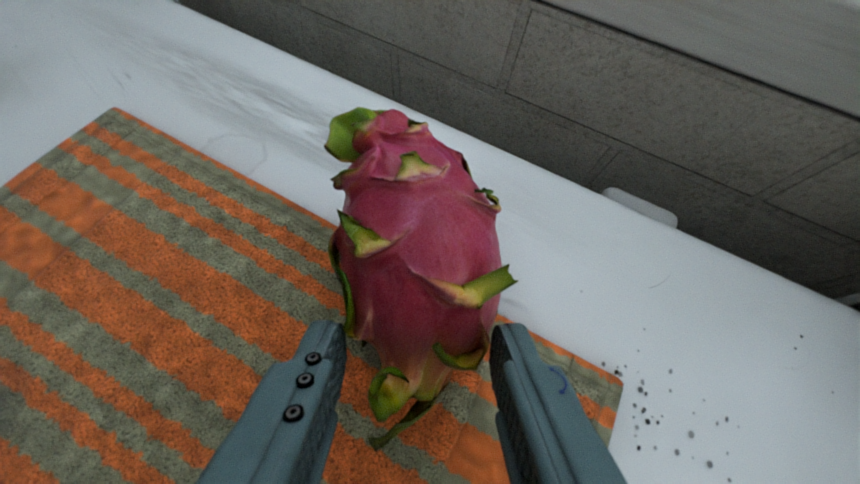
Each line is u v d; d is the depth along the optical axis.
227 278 0.169
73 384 0.146
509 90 0.270
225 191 0.190
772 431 0.159
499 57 0.251
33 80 0.223
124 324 0.157
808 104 0.184
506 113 0.291
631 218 0.205
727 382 0.167
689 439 0.155
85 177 0.189
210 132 0.214
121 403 0.144
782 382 0.169
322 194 0.199
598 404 0.155
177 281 0.167
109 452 0.136
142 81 0.229
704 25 0.179
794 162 0.211
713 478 0.149
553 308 0.178
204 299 0.164
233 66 0.240
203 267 0.171
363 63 0.327
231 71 0.237
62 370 0.148
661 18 0.185
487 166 0.215
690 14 0.178
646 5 0.184
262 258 0.175
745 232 0.271
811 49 0.166
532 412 0.078
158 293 0.164
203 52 0.244
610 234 0.199
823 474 0.153
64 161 0.192
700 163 0.242
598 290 0.184
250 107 0.224
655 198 0.288
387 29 0.280
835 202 0.219
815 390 0.168
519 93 0.268
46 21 0.248
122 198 0.185
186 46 0.245
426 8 0.247
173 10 0.261
